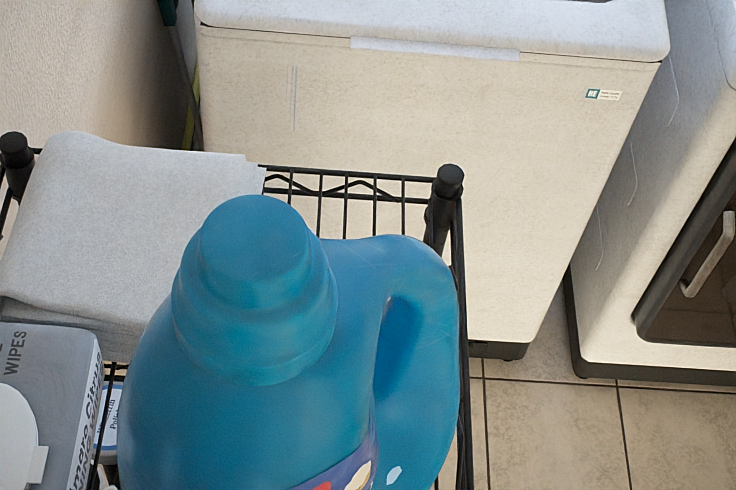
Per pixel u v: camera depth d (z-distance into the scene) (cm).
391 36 139.3
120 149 73.2
